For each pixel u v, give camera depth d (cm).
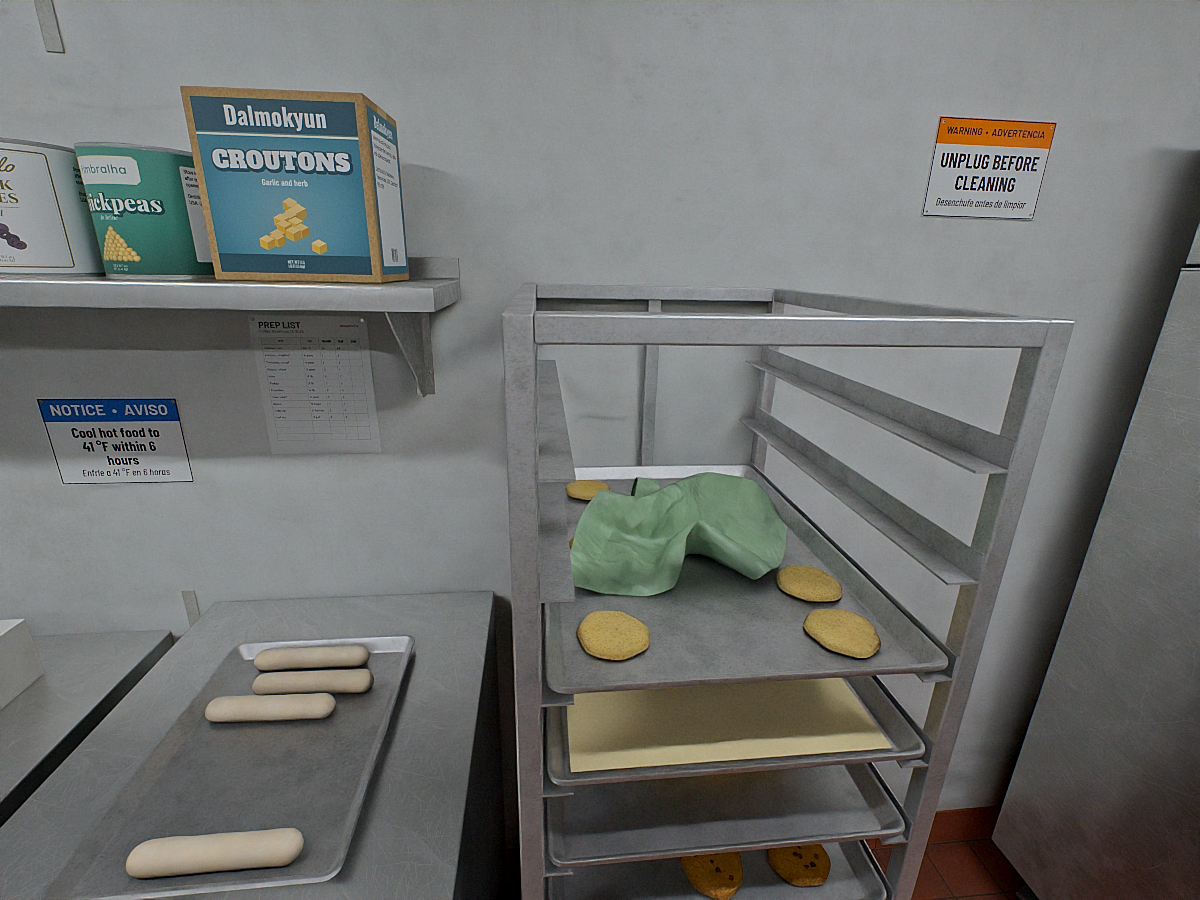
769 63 102.1
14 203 76.9
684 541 81.3
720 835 72.0
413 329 102.4
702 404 121.6
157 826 73.7
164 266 82.3
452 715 92.9
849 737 71.1
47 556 116.8
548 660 61.7
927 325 49.9
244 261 82.0
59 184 80.0
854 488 83.1
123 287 75.8
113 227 79.5
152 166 78.6
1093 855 128.1
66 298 75.5
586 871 79.7
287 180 79.0
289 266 82.6
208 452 113.6
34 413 107.7
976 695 157.9
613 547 86.9
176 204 81.5
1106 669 124.6
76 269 83.1
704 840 71.3
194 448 113.0
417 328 105.8
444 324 110.6
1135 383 131.5
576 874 79.3
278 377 110.2
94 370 106.4
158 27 91.0
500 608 132.4
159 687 97.5
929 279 118.2
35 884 66.8
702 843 70.9
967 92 107.3
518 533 52.0
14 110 92.5
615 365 116.8
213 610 118.8
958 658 63.0
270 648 105.4
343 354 110.1
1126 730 120.5
